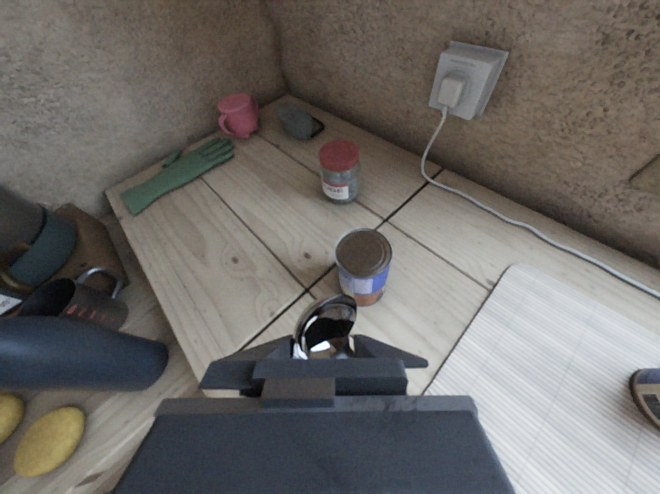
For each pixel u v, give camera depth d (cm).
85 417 38.2
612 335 31.6
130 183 61.3
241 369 8.4
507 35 33.3
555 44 30.9
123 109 56.0
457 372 31.1
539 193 44.4
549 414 27.8
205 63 61.7
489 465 5.9
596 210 39.1
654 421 26.1
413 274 39.7
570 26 29.3
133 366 35.0
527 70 34.1
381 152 58.0
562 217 43.6
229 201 53.9
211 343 36.7
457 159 52.1
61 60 46.3
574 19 28.8
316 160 58.8
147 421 37.1
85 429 37.3
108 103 53.9
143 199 55.8
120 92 54.4
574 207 41.3
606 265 37.2
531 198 46.0
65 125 51.8
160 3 50.4
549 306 34.4
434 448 6.3
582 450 25.9
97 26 46.9
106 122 55.4
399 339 34.3
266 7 64.2
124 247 57.3
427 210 46.7
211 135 70.3
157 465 6.0
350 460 6.0
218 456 6.1
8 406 37.9
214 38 60.6
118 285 46.3
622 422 26.8
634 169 33.0
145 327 45.6
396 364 8.0
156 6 50.3
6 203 38.0
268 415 7.0
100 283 46.8
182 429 6.7
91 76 49.9
